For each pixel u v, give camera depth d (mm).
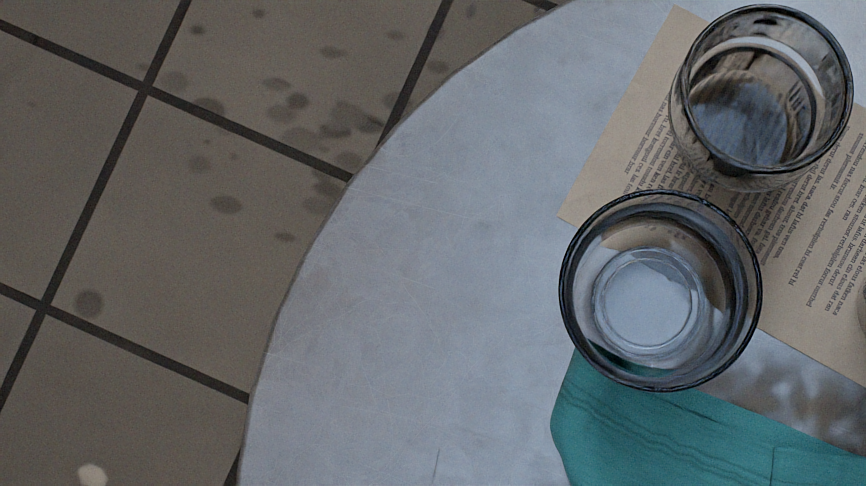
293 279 1150
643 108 1159
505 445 1138
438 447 1138
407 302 1147
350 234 1152
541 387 1142
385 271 1150
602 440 1122
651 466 1127
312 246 1151
